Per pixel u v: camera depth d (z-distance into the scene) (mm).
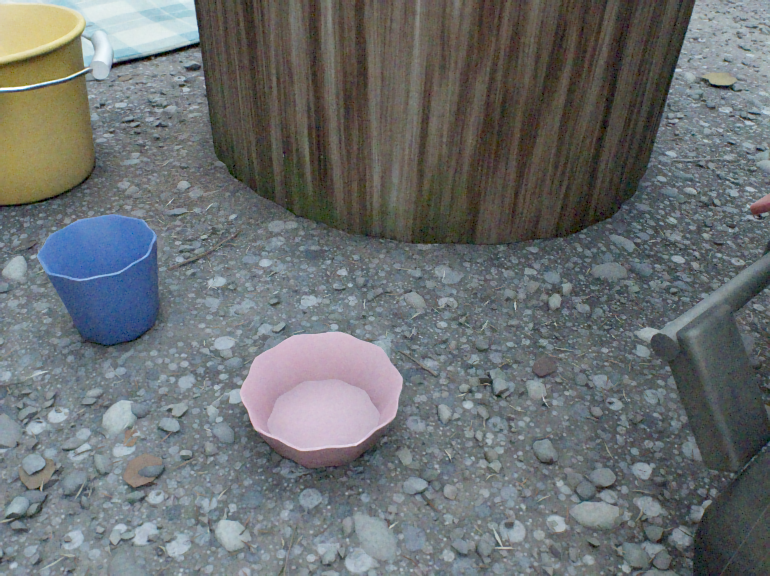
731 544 263
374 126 547
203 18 632
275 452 423
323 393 459
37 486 401
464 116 532
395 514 396
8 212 634
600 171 600
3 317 523
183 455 421
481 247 609
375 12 490
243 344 506
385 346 503
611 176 615
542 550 379
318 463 404
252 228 627
